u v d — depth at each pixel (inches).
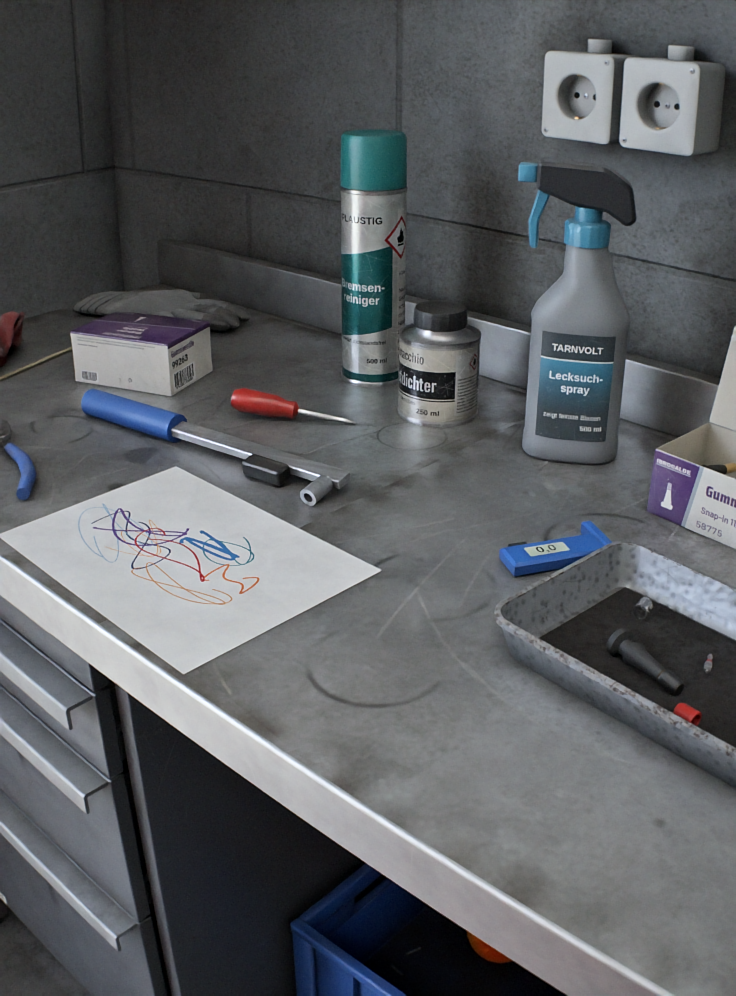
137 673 24.40
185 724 23.54
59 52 51.41
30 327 47.58
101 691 31.44
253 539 29.11
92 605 25.95
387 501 31.30
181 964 37.45
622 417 37.10
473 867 18.14
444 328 35.35
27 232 53.76
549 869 18.06
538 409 33.27
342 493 31.78
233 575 27.34
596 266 31.01
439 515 30.48
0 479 32.67
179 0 48.11
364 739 21.43
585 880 17.78
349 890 43.22
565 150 36.62
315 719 22.02
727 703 22.14
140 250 57.32
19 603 28.31
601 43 33.04
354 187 36.76
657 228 35.17
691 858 18.16
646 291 36.37
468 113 38.99
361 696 22.75
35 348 44.71
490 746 21.20
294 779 20.96
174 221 54.24
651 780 20.14
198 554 28.33
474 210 40.46
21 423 36.91
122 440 35.46
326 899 42.45
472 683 23.17
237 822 37.24
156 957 37.53
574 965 16.73
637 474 33.03
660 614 25.43
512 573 27.30
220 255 50.05
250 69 46.39
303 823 40.51
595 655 23.90
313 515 30.48
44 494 31.70
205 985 39.08
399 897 47.07
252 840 38.30
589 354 31.89
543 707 22.35
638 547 26.45
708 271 34.37
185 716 23.40
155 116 52.41
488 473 33.07
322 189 45.87
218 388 39.95
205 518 30.23
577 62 32.79
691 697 22.37
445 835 18.89
